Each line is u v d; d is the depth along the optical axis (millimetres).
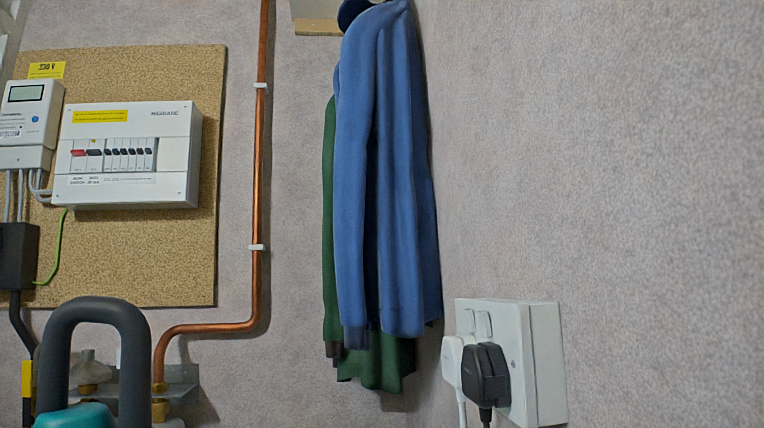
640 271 203
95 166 814
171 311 879
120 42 984
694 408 166
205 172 932
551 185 291
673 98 178
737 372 146
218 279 906
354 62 591
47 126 858
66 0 987
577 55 253
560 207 280
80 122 831
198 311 887
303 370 893
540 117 303
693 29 163
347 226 565
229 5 1044
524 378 267
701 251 165
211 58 989
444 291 577
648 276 198
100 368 747
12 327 820
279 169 975
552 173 289
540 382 269
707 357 161
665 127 184
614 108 220
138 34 995
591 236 245
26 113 847
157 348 776
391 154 603
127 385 399
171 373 849
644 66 195
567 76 265
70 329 416
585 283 252
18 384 798
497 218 389
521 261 340
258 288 878
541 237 307
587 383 248
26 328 795
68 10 982
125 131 841
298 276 932
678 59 173
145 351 416
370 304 597
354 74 589
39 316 834
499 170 382
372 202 615
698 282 167
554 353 275
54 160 888
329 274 751
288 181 972
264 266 926
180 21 1017
